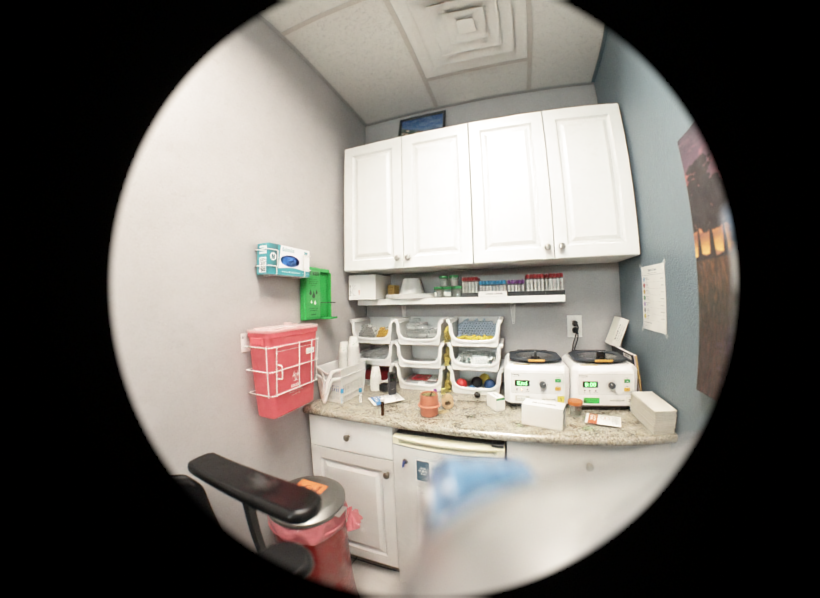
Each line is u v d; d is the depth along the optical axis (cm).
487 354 149.2
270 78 112.3
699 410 69.5
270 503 56.3
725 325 56.5
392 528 114.5
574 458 93.5
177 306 77.6
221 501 81.8
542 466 96.9
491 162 137.5
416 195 150.1
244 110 100.6
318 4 99.3
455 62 140.0
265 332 99.1
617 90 118.6
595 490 12.2
